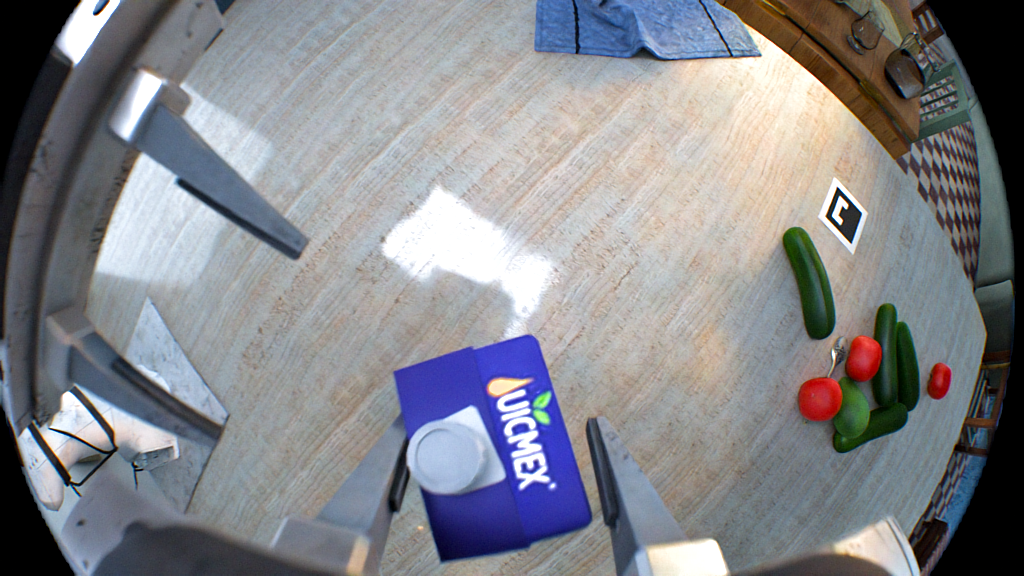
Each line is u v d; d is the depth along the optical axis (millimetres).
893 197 436
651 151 487
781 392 437
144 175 591
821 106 465
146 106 51
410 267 504
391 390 491
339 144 534
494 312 487
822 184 455
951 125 444
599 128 497
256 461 502
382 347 497
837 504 403
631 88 498
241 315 526
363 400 493
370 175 523
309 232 525
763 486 426
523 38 523
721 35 489
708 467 439
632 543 59
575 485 79
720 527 427
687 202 475
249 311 525
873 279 432
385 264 508
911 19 478
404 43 543
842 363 428
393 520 473
